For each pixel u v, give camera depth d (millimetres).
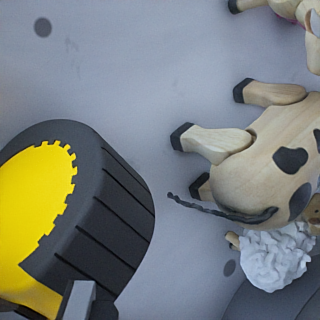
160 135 251
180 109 256
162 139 253
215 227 297
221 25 262
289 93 254
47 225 149
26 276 140
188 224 281
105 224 149
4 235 158
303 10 217
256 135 234
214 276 308
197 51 255
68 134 173
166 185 262
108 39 218
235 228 311
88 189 147
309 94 252
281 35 298
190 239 285
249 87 272
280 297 297
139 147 244
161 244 270
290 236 271
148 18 230
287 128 228
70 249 141
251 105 294
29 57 196
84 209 143
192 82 258
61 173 162
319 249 390
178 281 286
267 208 214
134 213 159
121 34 222
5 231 160
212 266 304
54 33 201
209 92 268
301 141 223
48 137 180
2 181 181
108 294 155
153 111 245
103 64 219
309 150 223
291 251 267
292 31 304
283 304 292
